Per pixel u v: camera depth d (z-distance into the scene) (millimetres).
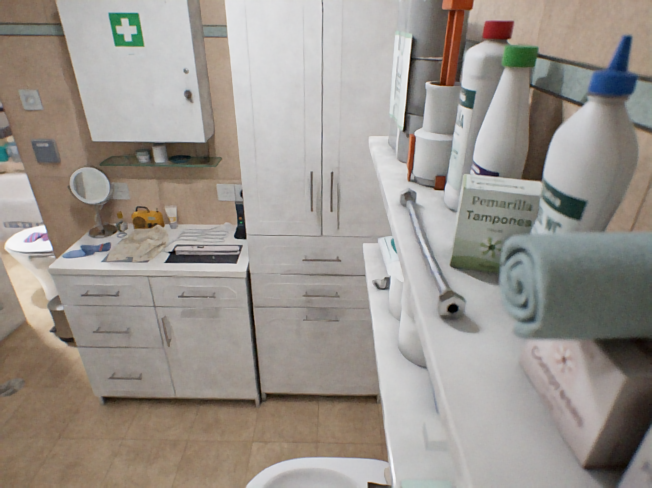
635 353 264
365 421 2069
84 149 1923
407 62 786
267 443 1960
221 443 1958
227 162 1942
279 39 1350
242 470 1843
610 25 442
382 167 842
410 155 748
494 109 517
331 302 1841
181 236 1971
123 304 1814
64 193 2028
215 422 2057
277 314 1877
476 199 467
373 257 1129
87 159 1945
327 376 2052
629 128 324
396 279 865
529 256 262
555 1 552
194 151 1919
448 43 686
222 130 1872
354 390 2095
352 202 1614
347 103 1441
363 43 1351
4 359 2416
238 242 1932
